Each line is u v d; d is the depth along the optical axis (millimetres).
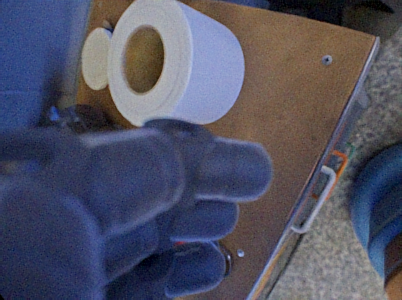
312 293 1209
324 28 255
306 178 285
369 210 867
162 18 240
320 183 767
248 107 317
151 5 248
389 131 954
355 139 1031
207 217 60
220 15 324
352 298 1096
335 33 250
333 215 1116
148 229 52
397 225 588
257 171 50
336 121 261
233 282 364
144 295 56
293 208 299
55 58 500
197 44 231
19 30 412
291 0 468
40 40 456
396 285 458
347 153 1055
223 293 378
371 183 858
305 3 468
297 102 281
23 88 471
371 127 990
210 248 70
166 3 236
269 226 319
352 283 1092
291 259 1142
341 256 1112
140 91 288
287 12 1125
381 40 918
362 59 239
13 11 382
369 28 936
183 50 230
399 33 887
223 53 271
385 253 593
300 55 273
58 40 487
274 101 296
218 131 348
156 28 247
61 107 563
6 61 418
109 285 55
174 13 231
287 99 287
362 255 1058
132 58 295
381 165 846
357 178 1042
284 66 285
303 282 1232
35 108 511
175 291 63
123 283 55
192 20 233
